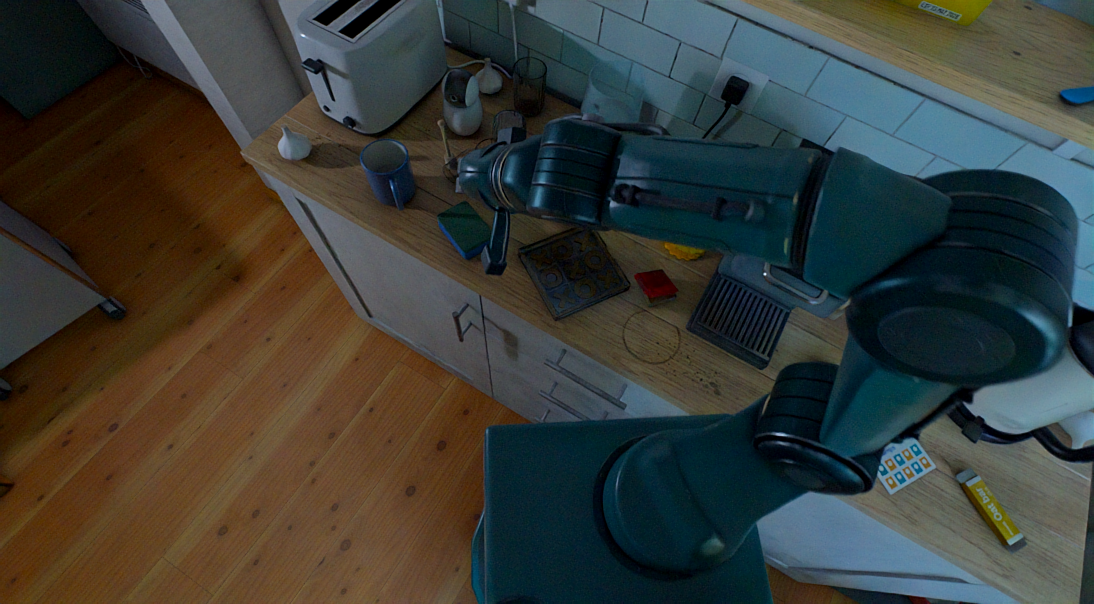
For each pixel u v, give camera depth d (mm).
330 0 902
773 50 799
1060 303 219
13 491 1479
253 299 1792
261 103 1587
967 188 250
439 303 1150
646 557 441
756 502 463
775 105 870
